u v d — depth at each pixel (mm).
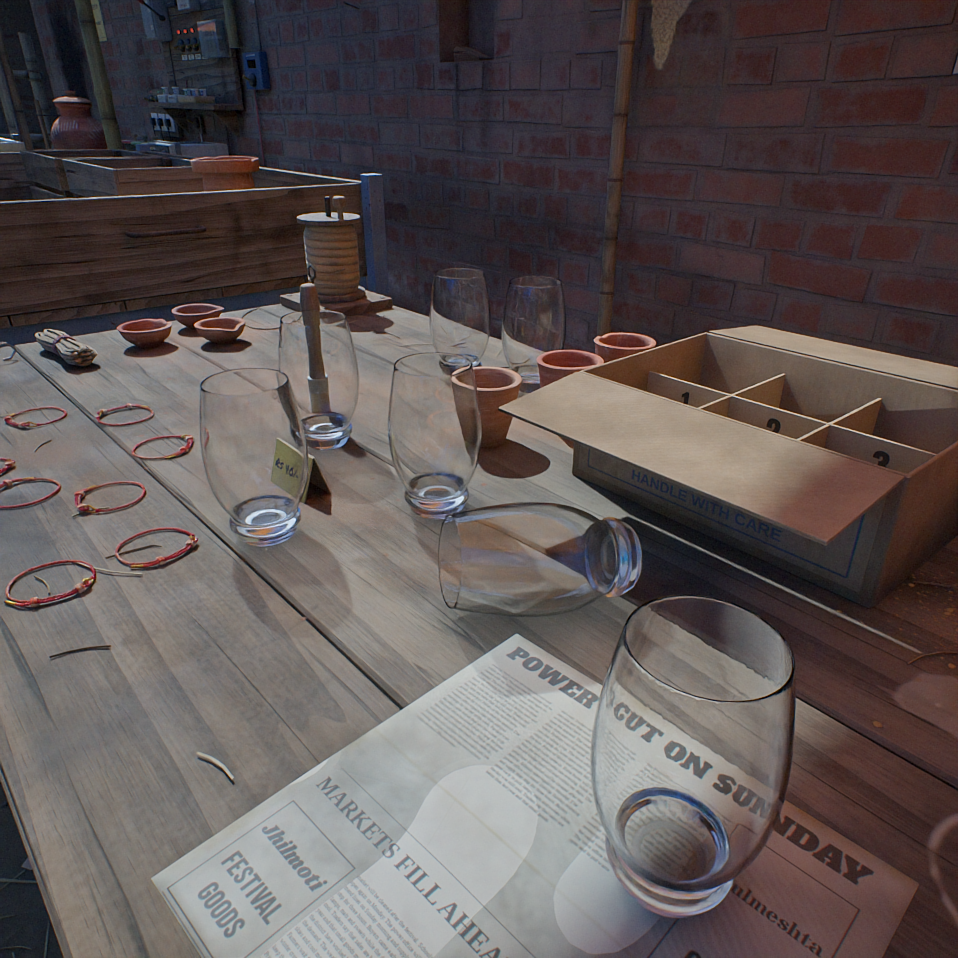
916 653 512
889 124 1559
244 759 426
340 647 517
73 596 567
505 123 2349
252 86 3348
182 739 440
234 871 365
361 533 650
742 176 1820
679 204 1971
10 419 868
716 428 584
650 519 674
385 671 491
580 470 744
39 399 940
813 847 378
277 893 355
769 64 1701
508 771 418
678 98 1888
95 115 5131
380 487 729
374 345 1163
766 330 865
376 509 689
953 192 1510
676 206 1979
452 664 498
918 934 342
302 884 359
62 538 642
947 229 1537
